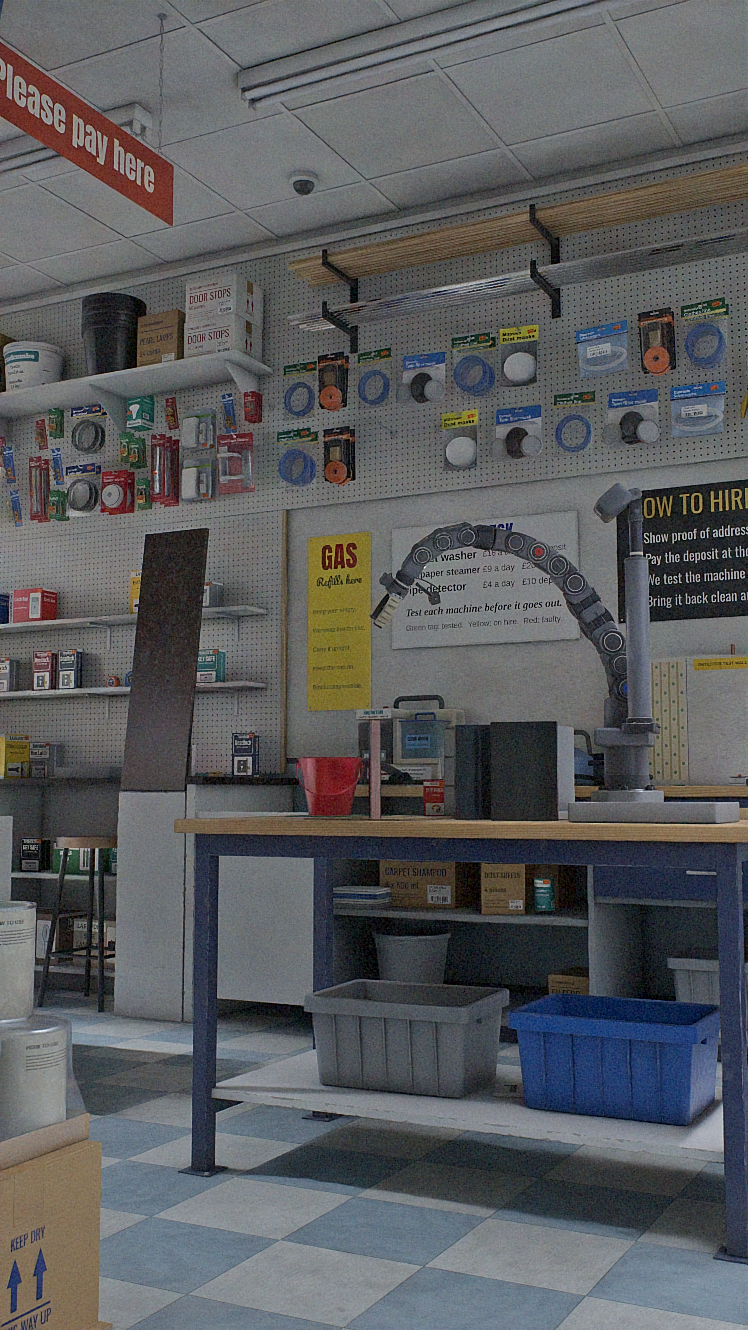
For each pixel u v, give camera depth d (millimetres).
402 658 5305
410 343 5399
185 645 5018
